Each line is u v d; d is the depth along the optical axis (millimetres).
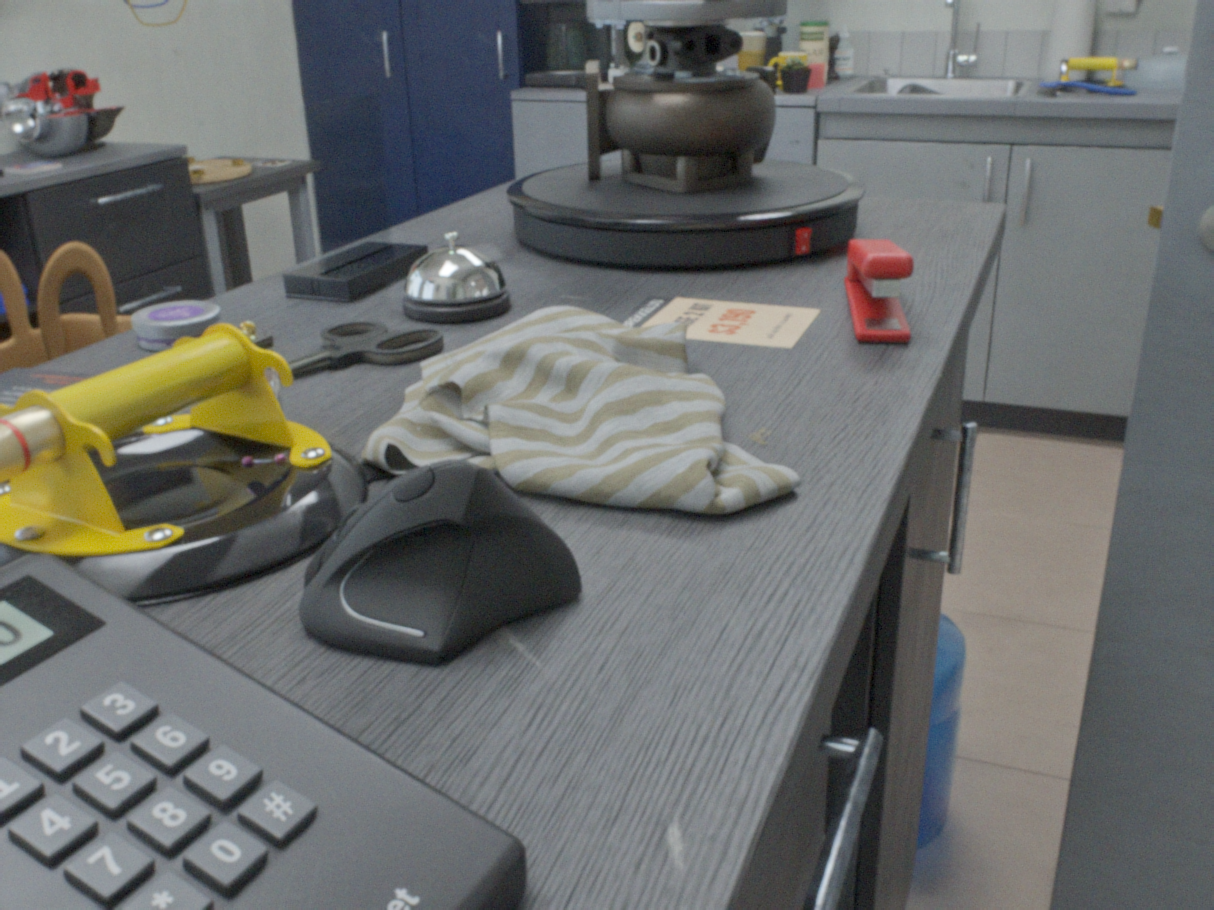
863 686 991
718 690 438
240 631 484
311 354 807
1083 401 3136
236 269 3534
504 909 330
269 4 3622
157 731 335
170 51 3259
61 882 293
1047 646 2276
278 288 1002
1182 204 1153
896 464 628
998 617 2383
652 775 393
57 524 535
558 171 1225
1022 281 3079
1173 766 1374
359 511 472
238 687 363
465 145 3669
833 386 744
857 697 998
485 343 778
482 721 423
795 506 583
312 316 919
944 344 818
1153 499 1269
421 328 847
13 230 2491
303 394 752
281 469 605
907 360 788
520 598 482
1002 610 2404
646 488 571
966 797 1875
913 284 969
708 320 881
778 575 518
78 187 2568
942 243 1103
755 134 1080
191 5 3312
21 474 544
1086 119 2899
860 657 982
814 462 633
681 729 416
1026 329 3121
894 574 953
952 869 1728
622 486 575
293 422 706
